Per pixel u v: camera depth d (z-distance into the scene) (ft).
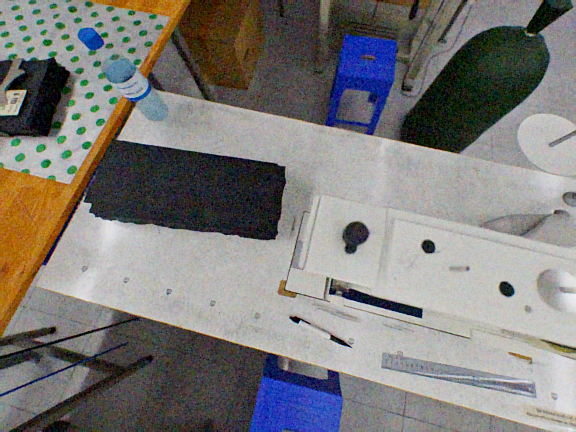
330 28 5.475
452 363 1.444
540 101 5.089
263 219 1.518
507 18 5.841
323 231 0.784
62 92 2.032
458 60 3.117
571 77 5.294
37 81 1.895
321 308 1.533
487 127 3.532
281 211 1.716
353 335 1.487
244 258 1.625
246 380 3.518
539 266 0.745
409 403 3.445
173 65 5.322
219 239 1.663
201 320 1.507
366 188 1.787
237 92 5.108
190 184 1.593
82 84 2.060
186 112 1.983
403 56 5.235
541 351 1.467
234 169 1.625
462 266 0.688
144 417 3.375
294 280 1.579
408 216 0.809
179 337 3.683
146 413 3.389
